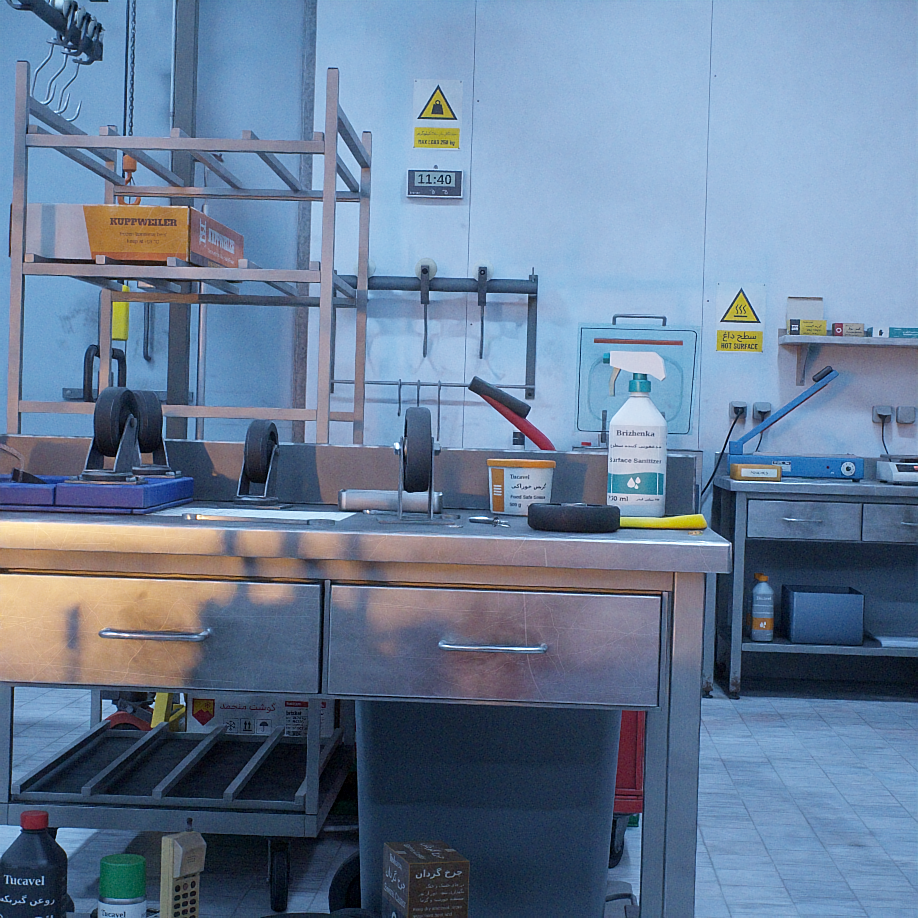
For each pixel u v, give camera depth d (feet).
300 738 15.211
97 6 25.847
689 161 25.239
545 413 25.398
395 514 8.830
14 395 12.551
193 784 13.402
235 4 25.739
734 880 13.811
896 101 25.073
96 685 7.861
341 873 11.682
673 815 7.699
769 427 25.232
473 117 25.392
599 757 10.199
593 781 10.207
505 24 25.349
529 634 7.688
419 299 25.469
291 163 25.729
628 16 25.255
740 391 25.246
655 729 9.465
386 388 25.512
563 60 25.313
